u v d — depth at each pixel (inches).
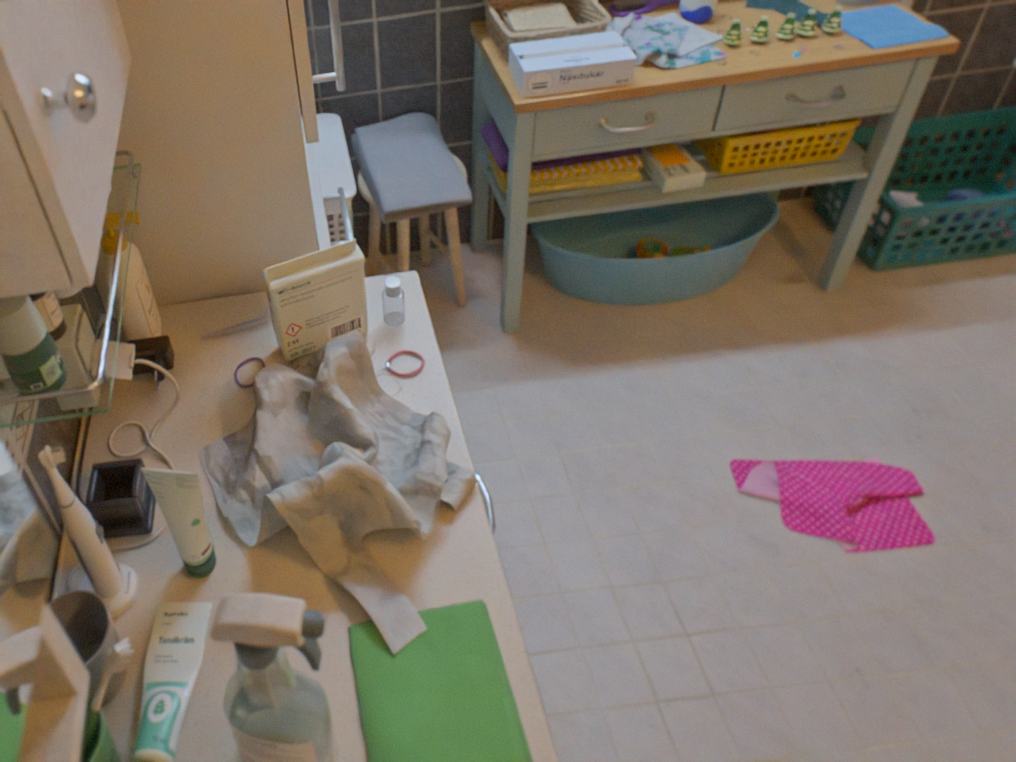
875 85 69.23
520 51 67.85
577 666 60.00
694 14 72.09
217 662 31.08
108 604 32.64
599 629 61.78
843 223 79.94
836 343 79.69
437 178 76.06
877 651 58.86
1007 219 89.85
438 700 29.06
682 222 92.49
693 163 76.18
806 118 70.99
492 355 82.83
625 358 80.82
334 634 31.38
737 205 88.65
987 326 79.42
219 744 28.99
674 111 69.17
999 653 58.01
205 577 33.67
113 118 28.66
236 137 41.24
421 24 77.84
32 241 21.85
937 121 89.40
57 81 22.39
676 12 74.90
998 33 83.90
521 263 78.45
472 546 33.45
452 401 39.05
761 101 69.28
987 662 57.66
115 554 34.91
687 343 81.48
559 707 58.12
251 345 43.20
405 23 77.64
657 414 75.53
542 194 77.79
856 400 74.61
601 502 69.47
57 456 27.81
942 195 93.80
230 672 30.76
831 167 76.35
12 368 27.41
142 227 44.31
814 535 65.46
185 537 31.73
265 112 40.47
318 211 51.48
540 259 92.82
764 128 71.25
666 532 66.94
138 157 41.50
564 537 67.45
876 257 84.75
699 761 54.90
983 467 68.57
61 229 21.68
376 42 78.65
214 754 28.77
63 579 34.32
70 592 30.02
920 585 61.97
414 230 93.76
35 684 18.41
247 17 37.29
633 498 69.46
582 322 84.94
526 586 64.75
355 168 87.65
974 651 58.25
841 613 61.02
